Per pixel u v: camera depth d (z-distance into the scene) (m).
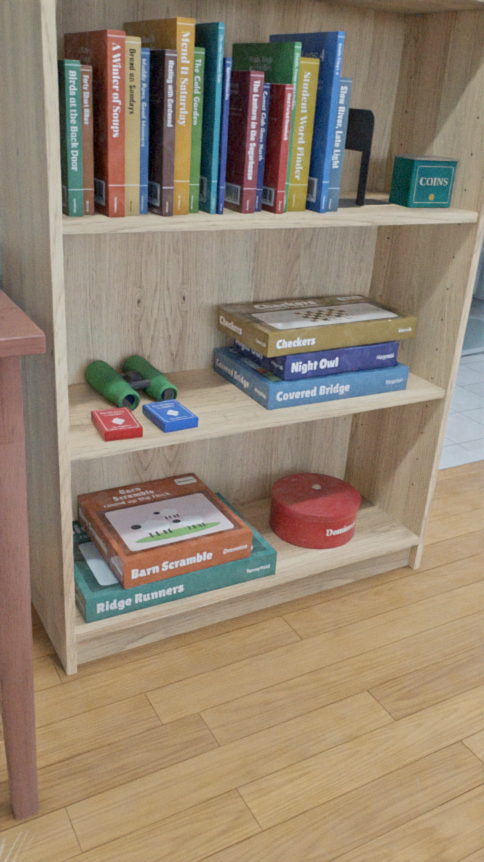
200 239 1.483
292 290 1.637
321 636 1.517
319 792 1.177
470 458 2.320
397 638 1.526
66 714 1.290
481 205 1.418
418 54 1.499
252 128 1.176
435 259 1.543
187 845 1.081
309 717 1.318
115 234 1.396
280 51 1.192
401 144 1.578
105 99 1.050
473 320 3.781
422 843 1.107
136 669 1.399
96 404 1.387
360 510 1.813
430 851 1.096
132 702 1.324
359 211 1.339
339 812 1.147
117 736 1.253
